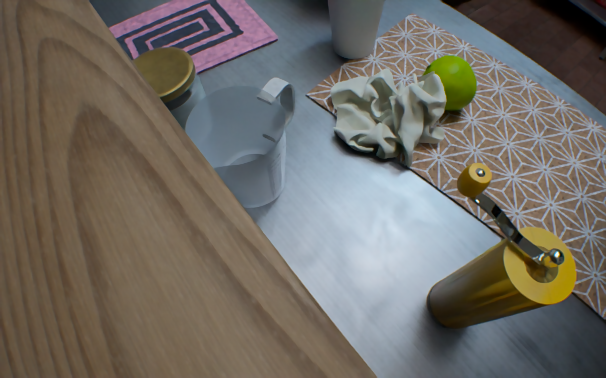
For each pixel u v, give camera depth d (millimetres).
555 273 187
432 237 357
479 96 445
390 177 393
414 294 330
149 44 517
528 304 187
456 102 394
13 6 299
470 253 347
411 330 314
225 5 557
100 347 149
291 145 419
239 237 174
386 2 554
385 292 332
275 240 361
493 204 192
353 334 315
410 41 500
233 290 161
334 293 333
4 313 157
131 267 168
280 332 151
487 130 417
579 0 1696
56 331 153
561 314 312
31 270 168
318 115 440
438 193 381
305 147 417
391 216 370
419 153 404
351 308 326
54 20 276
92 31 263
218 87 470
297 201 382
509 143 407
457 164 395
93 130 211
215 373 144
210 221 178
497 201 370
